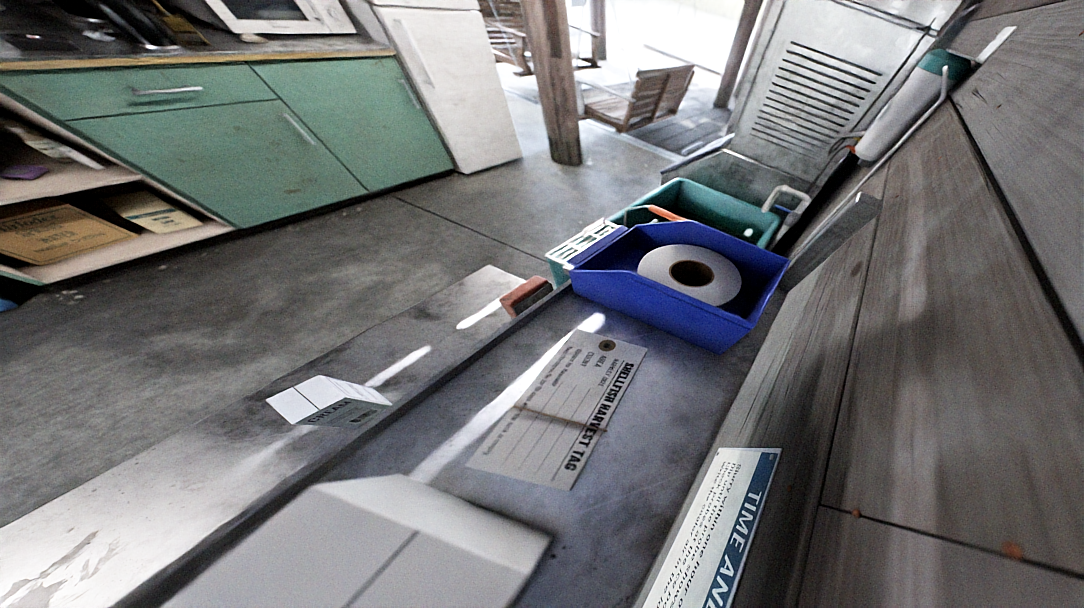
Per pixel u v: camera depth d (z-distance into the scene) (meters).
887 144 0.848
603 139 3.134
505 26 3.150
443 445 0.199
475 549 0.132
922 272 0.311
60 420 0.985
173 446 0.469
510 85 3.469
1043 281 0.190
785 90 1.125
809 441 0.291
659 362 0.275
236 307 1.321
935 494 0.157
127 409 1.038
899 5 1.335
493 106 2.064
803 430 0.314
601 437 0.224
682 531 0.413
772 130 1.257
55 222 1.148
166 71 1.080
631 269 0.337
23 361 1.056
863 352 0.310
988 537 0.127
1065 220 0.198
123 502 0.423
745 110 1.233
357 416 0.515
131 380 1.088
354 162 1.671
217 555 0.150
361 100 1.542
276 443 0.498
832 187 1.924
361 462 0.184
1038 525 0.117
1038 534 0.115
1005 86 0.445
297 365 1.234
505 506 0.186
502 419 0.203
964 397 0.179
